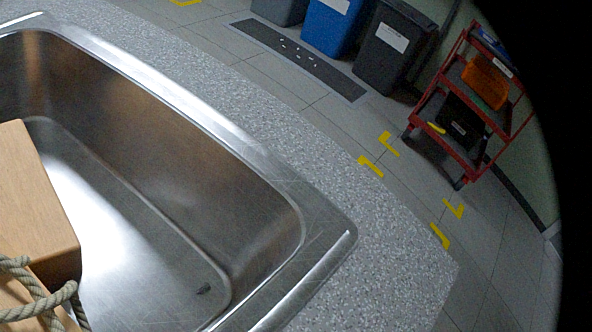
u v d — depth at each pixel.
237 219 0.435
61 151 0.602
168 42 0.481
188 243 0.529
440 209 1.506
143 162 0.516
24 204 0.460
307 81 1.893
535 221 1.499
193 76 0.444
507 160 1.543
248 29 2.121
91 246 0.525
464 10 1.224
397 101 1.908
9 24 0.501
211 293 0.496
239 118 0.410
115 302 0.489
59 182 0.573
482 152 1.503
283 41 2.086
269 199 0.379
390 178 1.576
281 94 1.811
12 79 0.560
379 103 1.868
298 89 1.846
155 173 0.510
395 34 1.542
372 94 1.901
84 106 0.544
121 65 0.446
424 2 1.435
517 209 1.562
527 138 1.315
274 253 0.394
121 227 0.539
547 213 1.378
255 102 0.426
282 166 0.373
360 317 0.302
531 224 1.514
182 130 0.423
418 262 0.328
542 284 1.303
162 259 0.517
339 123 1.735
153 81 0.432
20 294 0.350
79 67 0.496
